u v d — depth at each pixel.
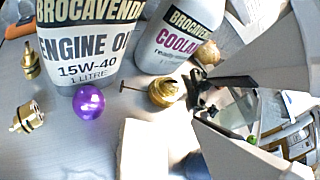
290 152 1.924
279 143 2.893
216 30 0.559
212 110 0.239
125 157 0.092
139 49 0.189
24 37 0.069
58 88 0.089
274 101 0.903
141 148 0.105
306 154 1.158
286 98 0.683
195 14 0.119
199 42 0.176
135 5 0.068
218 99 0.330
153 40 0.156
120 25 0.077
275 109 0.898
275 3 0.362
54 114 0.091
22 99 0.059
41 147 0.062
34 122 0.056
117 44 0.096
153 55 0.176
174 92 0.171
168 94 0.171
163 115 0.189
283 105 0.813
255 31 0.700
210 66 0.435
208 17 0.128
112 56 0.105
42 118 0.077
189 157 0.157
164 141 0.122
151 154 0.106
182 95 0.242
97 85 0.130
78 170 0.081
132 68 0.202
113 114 0.142
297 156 1.473
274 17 0.538
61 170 0.067
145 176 0.091
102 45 0.083
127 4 0.062
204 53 0.329
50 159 0.064
